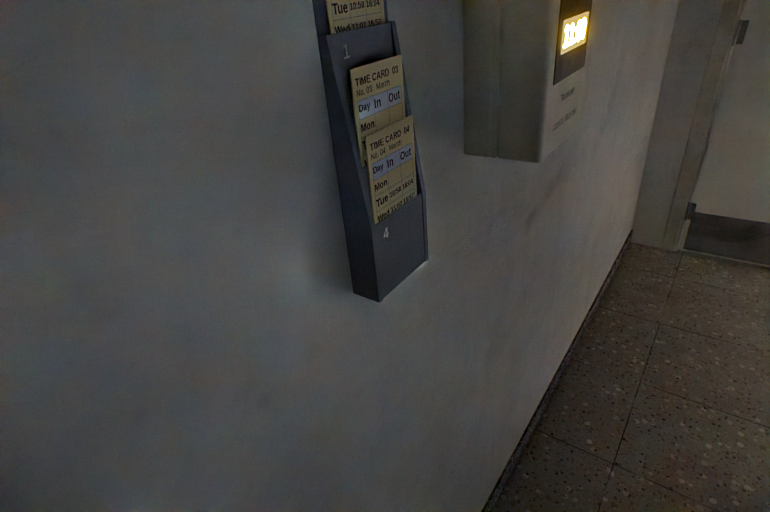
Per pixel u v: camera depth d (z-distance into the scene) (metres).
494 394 1.153
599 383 1.785
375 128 0.480
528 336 1.291
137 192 0.323
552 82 0.603
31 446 0.306
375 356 0.639
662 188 2.423
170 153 0.335
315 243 0.485
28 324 0.287
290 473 0.543
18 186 0.267
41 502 0.320
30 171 0.270
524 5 0.562
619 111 1.587
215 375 0.417
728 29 1.990
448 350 0.844
